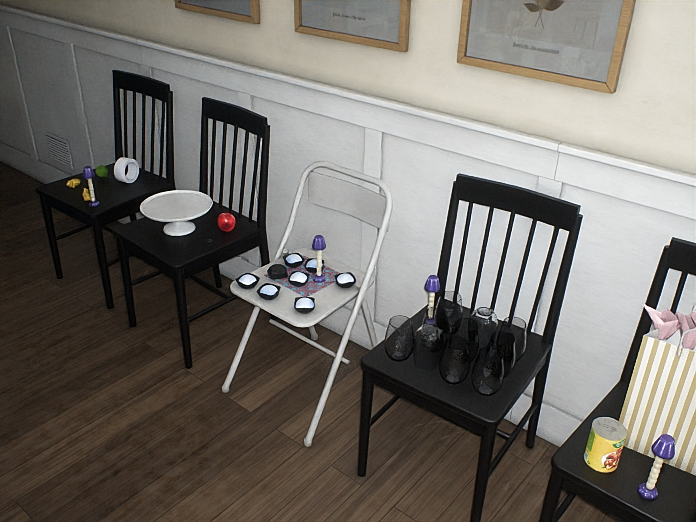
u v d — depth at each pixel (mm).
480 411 1728
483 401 1761
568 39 1729
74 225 3592
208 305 2947
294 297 2180
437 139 2100
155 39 2858
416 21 2009
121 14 2948
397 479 2113
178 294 2408
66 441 2229
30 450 2192
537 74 1802
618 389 1812
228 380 2444
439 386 1810
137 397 2422
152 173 3031
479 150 2017
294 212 2393
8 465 2135
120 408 2371
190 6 2598
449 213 2056
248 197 2828
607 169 1785
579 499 2057
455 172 2117
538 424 2267
